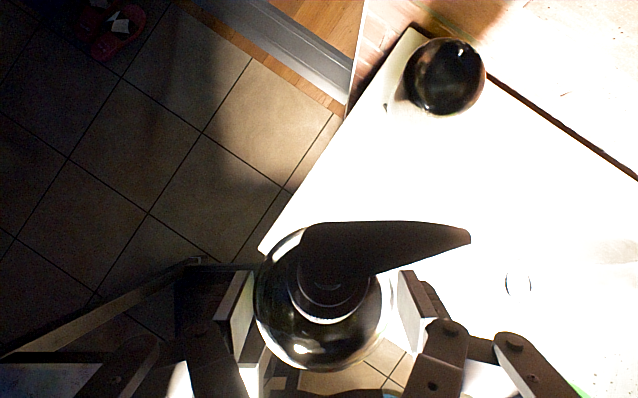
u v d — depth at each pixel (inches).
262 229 50.72
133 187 50.85
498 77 17.66
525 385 3.40
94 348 51.44
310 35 49.99
